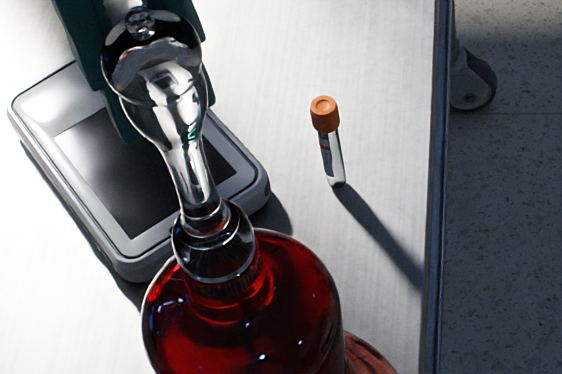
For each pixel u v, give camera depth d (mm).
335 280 718
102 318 725
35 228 776
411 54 821
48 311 734
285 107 808
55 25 893
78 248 761
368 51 828
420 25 837
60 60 869
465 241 1793
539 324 1688
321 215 749
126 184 753
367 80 812
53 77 821
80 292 739
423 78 806
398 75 811
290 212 754
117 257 719
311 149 782
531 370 1645
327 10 859
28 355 716
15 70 870
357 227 739
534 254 1761
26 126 799
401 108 793
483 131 1917
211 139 765
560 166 1852
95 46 388
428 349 1354
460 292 1740
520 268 1750
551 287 1722
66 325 726
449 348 1687
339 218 745
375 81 810
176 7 393
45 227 775
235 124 805
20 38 890
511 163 1870
